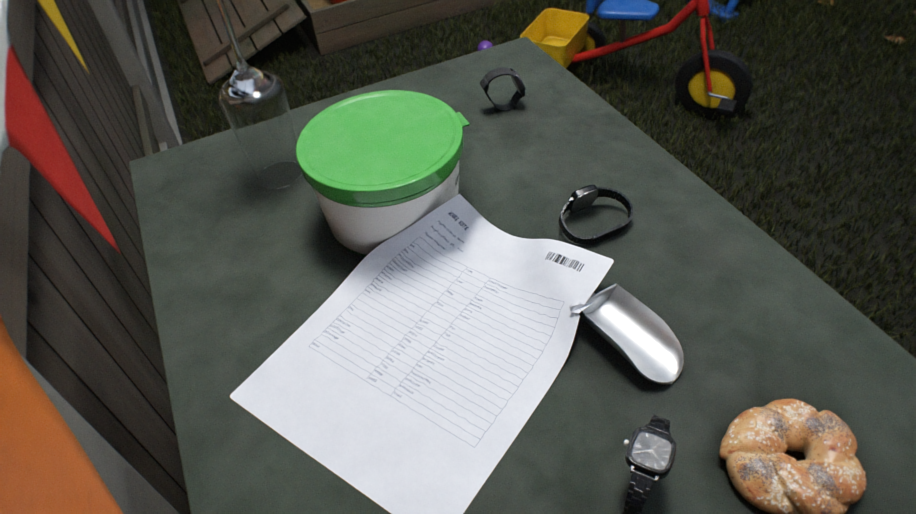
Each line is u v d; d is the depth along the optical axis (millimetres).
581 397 497
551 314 542
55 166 479
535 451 469
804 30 2606
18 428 274
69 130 1007
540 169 693
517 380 511
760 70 2357
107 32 1825
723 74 2089
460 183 687
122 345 848
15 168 639
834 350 509
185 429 502
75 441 326
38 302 627
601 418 483
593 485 448
